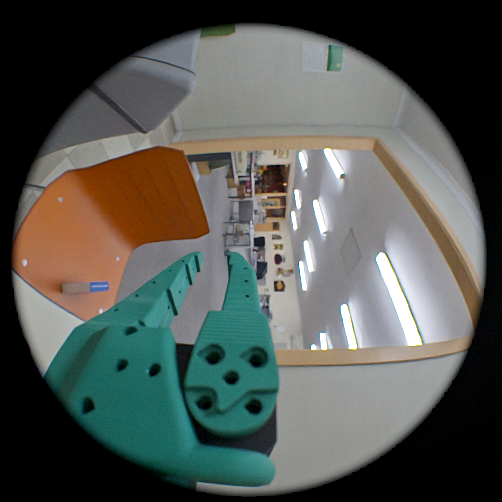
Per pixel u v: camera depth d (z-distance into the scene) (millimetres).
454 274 1092
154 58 395
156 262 1928
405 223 2164
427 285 1827
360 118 2122
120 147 1362
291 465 600
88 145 1066
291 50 1653
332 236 4747
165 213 729
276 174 15769
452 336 1457
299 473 580
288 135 2040
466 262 1005
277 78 1876
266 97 2030
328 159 4845
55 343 234
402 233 2226
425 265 1859
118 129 622
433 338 1697
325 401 718
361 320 3272
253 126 2282
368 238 3056
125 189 619
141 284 1675
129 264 1518
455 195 1383
